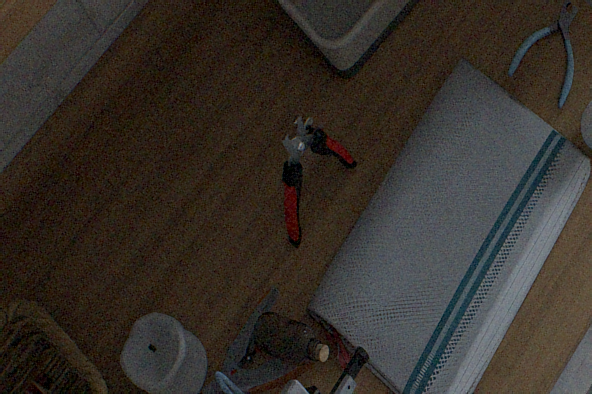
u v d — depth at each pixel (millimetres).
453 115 945
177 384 839
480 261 920
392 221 908
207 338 900
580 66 1001
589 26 1015
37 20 562
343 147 909
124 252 922
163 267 919
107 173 946
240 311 909
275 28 1002
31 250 920
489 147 956
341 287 885
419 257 918
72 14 859
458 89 980
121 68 933
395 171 929
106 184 943
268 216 938
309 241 932
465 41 1005
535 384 897
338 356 889
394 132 970
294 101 977
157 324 830
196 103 972
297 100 977
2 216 890
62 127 901
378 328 908
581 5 1023
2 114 845
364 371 895
